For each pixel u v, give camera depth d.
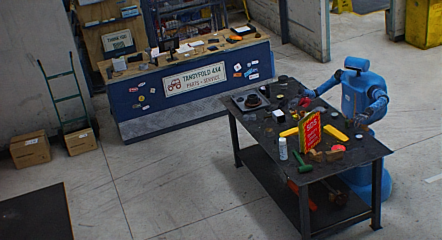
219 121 6.793
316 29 7.833
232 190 5.455
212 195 5.426
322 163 4.207
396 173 5.339
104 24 7.561
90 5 7.372
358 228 4.709
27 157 6.361
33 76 6.417
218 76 6.587
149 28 7.849
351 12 9.808
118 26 7.650
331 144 4.432
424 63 7.490
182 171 5.890
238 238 4.803
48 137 6.829
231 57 6.544
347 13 9.792
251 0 9.991
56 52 6.394
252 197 5.307
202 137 6.492
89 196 5.704
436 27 7.729
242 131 6.491
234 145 5.672
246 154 5.652
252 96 5.223
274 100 5.276
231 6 10.764
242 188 5.463
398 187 5.139
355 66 4.417
